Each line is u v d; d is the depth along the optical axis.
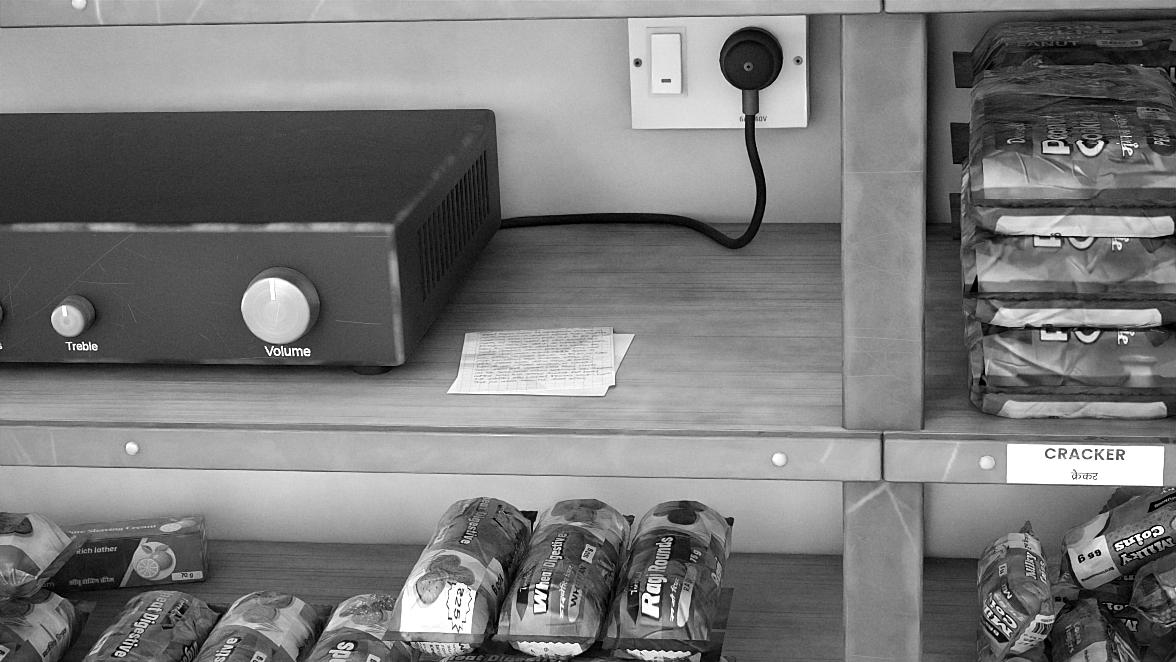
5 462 1.092
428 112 1.338
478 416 1.067
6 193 1.183
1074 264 0.998
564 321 1.209
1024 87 1.111
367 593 1.432
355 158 1.227
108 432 1.078
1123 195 0.977
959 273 1.264
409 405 1.087
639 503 1.473
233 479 1.515
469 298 1.259
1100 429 1.014
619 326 1.196
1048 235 1.005
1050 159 0.987
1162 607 1.229
